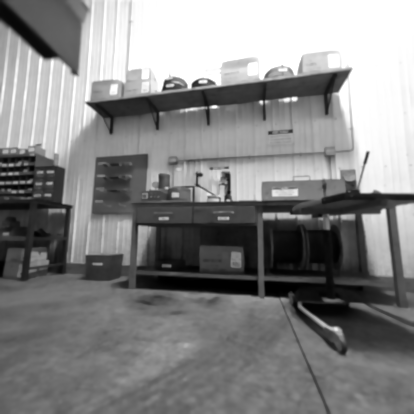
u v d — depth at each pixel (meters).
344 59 2.864
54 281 2.670
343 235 2.592
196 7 3.434
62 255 3.207
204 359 0.999
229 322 1.438
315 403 0.751
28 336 1.223
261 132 2.956
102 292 2.169
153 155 3.242
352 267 2.526
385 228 2.515
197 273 2.220
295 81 2.609
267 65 3.070
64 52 0.481
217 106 3.138
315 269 2.604
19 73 4.009
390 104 2.680
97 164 3.375
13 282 2.612
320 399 0.770
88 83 3.670
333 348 1.121
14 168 3.293
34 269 2.853
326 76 2.526
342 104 2.794
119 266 2.918
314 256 2.137
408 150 2.574
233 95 2.883
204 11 3.395
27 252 2.690
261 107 3.007
